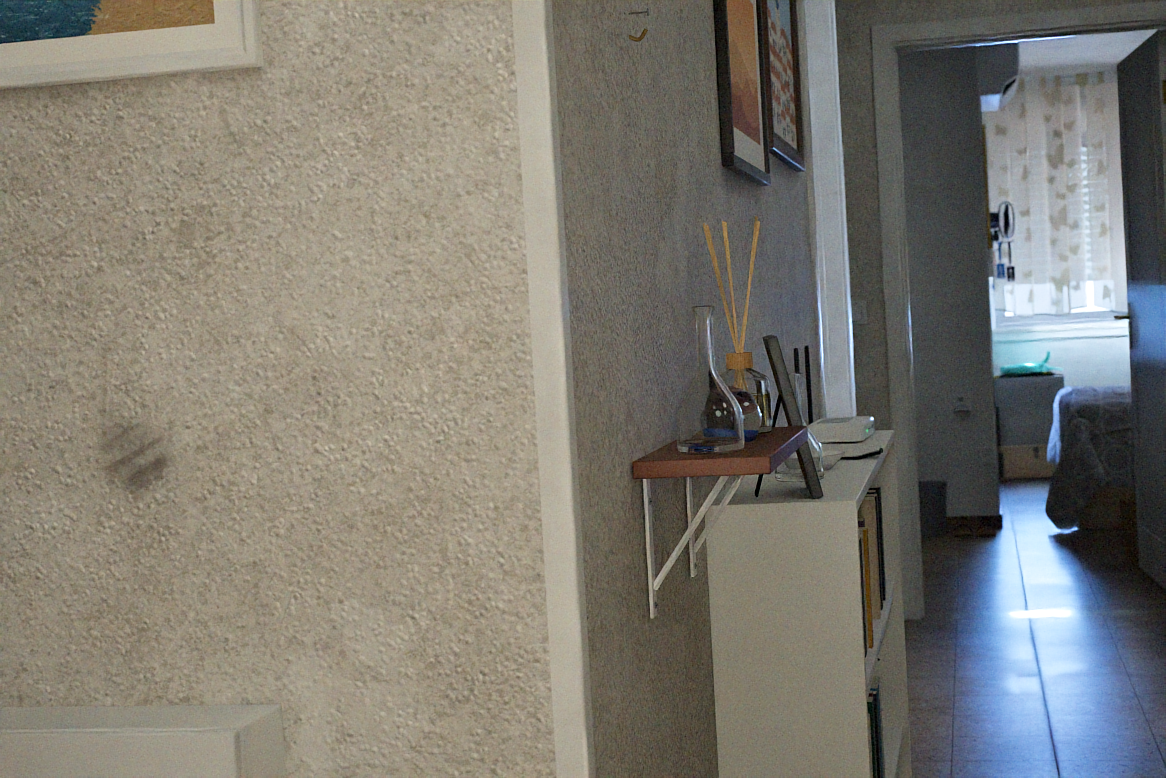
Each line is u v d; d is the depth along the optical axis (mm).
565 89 1606
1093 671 5446
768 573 2284
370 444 1583
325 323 1586
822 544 2268
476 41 1545
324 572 1598
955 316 8829
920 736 4763
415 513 1578
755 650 2292
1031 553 7958
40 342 1643
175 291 1614
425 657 1583
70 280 1634
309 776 1611
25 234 1641
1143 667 5463
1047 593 6889
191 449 1618
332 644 1600
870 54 6424
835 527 2263
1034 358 11288
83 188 1627
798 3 4034
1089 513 8609
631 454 1832
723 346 2551
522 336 1550
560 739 1559
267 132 1588
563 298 1547
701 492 2283
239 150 1594
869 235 6456
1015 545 8237
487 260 1553
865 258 6463
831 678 2274
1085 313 11326
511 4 1538
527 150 1539
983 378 8816
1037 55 10549
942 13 6365
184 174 1606
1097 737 4647
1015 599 6795
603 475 1690
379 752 1596
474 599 1571
